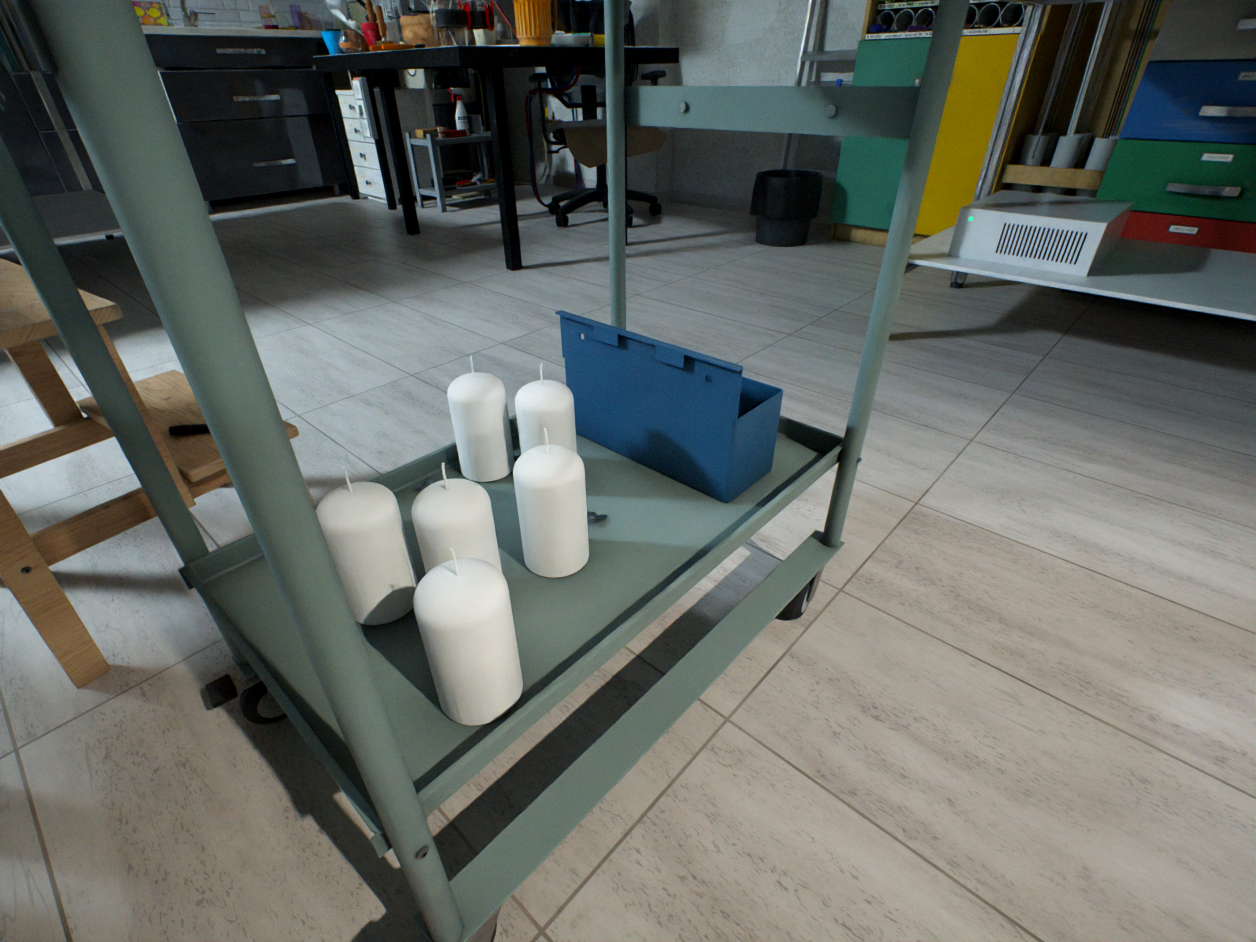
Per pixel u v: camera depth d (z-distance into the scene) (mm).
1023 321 1930
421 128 3710
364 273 2513
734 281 2339
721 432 696
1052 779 697
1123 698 784
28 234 455
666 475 792
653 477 791
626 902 600
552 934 579
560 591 621
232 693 705
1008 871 618
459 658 448
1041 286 2228
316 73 3719
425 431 1396
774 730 754
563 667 541
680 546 676
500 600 448
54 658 865
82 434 1009
